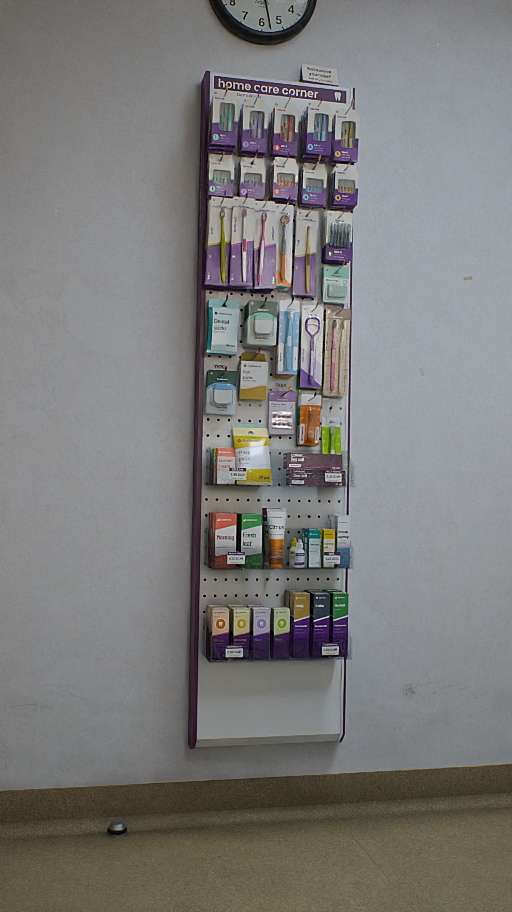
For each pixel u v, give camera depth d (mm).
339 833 2361
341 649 2339
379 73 2576
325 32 2544
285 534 2415
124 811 2373
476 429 2616
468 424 2611
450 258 2611
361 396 2543
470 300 2621
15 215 2351
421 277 2590
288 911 1921
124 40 2421
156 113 2436
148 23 2436
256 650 2284
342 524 2341
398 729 2546
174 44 2451
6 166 2348
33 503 2345
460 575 2596
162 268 2430
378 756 2531
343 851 2244
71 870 2103
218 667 2369
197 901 1959
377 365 2556
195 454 2402
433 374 2591
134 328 2411
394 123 2583
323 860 2188
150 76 2435
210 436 2378
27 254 2355
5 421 2334
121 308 2405
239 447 2357
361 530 2535
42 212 2366
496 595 2619
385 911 1928
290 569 2416
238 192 2383
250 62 2495
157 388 2421
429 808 2541
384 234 2569
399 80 2589
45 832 2315
